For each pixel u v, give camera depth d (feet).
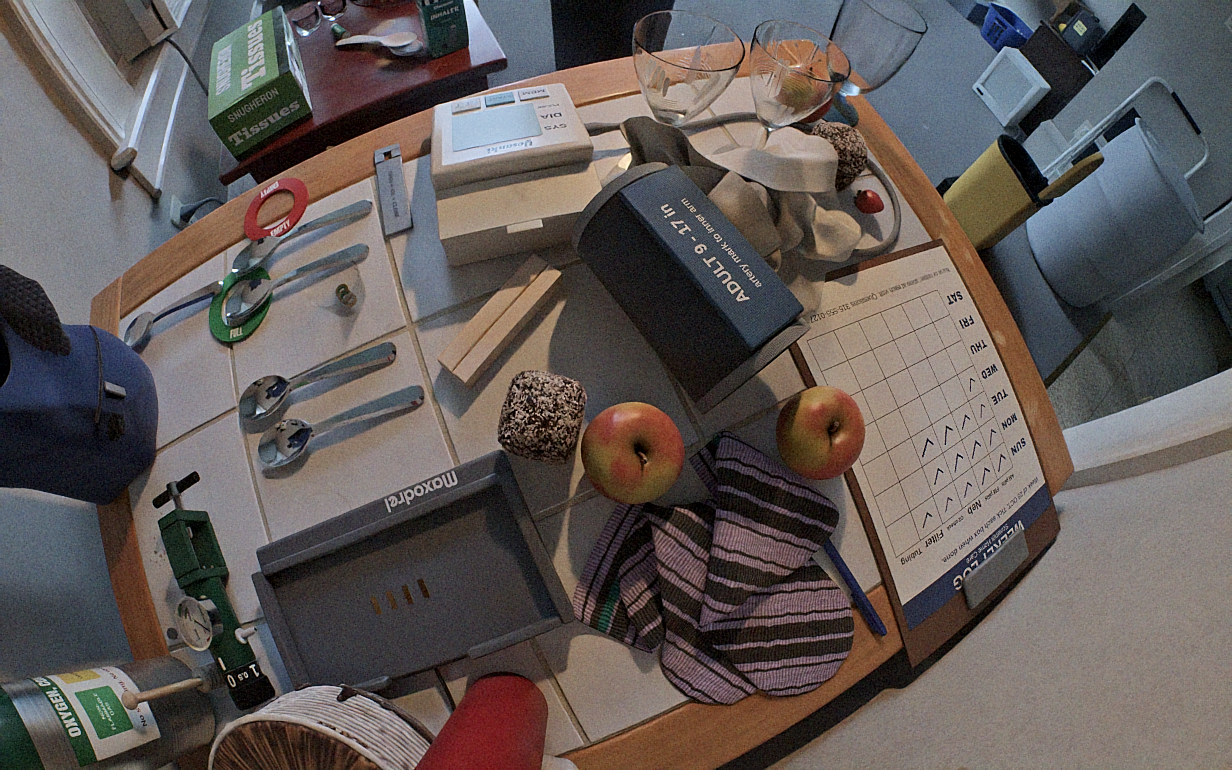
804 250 1.186
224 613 0.767
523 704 0.742
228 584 0.856
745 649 0.935
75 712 0.318
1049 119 5.006
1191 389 0.943
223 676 0.706
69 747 0.247
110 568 0.787
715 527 0.942
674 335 0.911
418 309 1.096
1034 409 1.204
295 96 1.387
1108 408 4.232
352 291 1.092
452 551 0.919
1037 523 1.087
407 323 1.089
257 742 0.514
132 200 1.636
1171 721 0.253
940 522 1.059
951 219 1.373
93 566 0.920
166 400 0.952
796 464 0.964
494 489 0.963
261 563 0.852
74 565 0.822
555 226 1.081
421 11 1.426
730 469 0.973
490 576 0.913
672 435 0.902
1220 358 5.436
